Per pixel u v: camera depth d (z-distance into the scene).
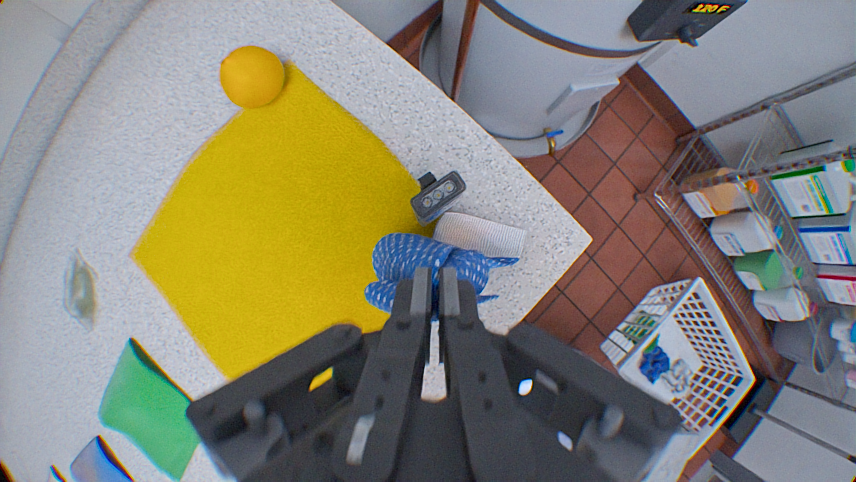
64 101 0.348
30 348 0.358
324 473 0.067
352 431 0.069
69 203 0.364
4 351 0.355
